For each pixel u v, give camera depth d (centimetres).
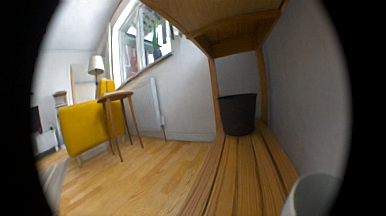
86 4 73.7
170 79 94.1
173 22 22.5
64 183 33.3
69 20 70.0
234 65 65.5
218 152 34.1
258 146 30.2
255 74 59.6
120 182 48.8
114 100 92.5
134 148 99.0
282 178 15.2
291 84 29.0
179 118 98.3
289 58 26.9
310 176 6.0
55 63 96.1
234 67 65.8
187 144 91.4
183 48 81.1
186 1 16.1
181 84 89.5
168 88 97.4
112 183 47.1
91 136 72.2
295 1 12.2
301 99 22.9
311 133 17.5
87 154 89.0
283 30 25.4
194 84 83.6
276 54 38.2
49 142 77.0
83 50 170.3
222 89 73.6
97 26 137.3
